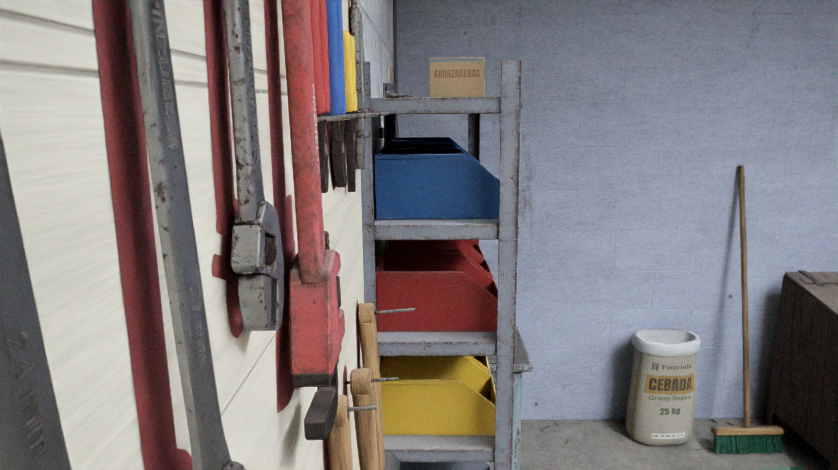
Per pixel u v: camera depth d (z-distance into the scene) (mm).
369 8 1505
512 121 1028
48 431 134
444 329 1162
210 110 294
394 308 1157
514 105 1022
